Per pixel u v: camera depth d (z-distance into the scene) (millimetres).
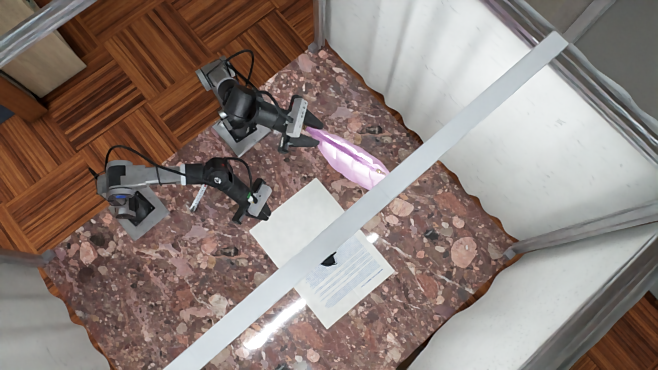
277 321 1633
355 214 807
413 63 1454
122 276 1659
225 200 1723
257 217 1462
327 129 1789
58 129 2683
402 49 1422
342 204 1727
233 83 1204
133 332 1618
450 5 1104
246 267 1672
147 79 2758
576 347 781
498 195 1567
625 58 2557
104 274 1659
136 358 1600
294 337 1622
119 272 1661
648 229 1027
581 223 1251
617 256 998
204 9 2863
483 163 1499
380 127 1794
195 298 1646
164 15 2851
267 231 1701
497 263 1688
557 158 1175
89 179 2622
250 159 1759
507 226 1680
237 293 1652
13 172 2625
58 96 2727
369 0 1398
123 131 2686
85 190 2609
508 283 1513
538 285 1266
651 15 2280
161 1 2871
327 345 1618
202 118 2711
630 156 984
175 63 2783
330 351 1614
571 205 1267
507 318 1226
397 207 1727
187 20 2846
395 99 1732
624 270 810
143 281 1656
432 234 1707
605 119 896
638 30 2387
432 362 1410
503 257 1693
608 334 2482
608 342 2473
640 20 2343
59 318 1560
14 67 2428
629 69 2582
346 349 1616
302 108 1176
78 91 2735
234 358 1605
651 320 2501
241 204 1420
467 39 1152
